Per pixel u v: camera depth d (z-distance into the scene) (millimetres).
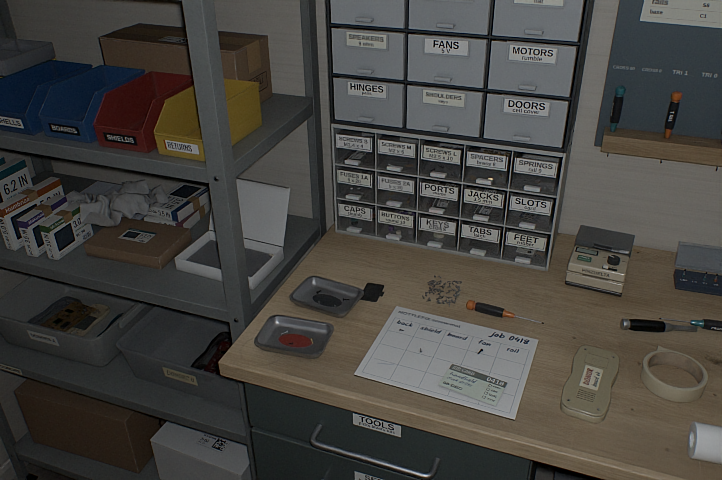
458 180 1255
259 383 1058
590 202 1346
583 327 1128
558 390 1001
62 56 1656
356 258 1324
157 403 1546
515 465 984
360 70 1190
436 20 1115
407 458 1063
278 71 1457
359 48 1187
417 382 1017
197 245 1458
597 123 1264
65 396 1795
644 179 1284
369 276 1269
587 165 1311
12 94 1327
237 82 1268
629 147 1201
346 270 1288
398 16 1135
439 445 1022
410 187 1289
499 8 1069
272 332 1115
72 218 1465
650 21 1131
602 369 1014
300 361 1066
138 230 1489
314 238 1544
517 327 1131
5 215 1442
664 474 867
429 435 1019
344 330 1131
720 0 1080
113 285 1368
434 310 1175
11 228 1463
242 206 1449
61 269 1417
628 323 1104
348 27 1258
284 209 1410
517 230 1392
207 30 999
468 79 1144
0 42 1509
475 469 1019
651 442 913
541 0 1040
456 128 1196
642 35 1146
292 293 1186
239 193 1448
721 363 1046
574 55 1063
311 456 1150
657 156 1191
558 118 1121
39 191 1512
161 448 1720
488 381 1014
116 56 1389
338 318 1160
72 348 1639
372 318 1158
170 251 1432
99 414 1737
